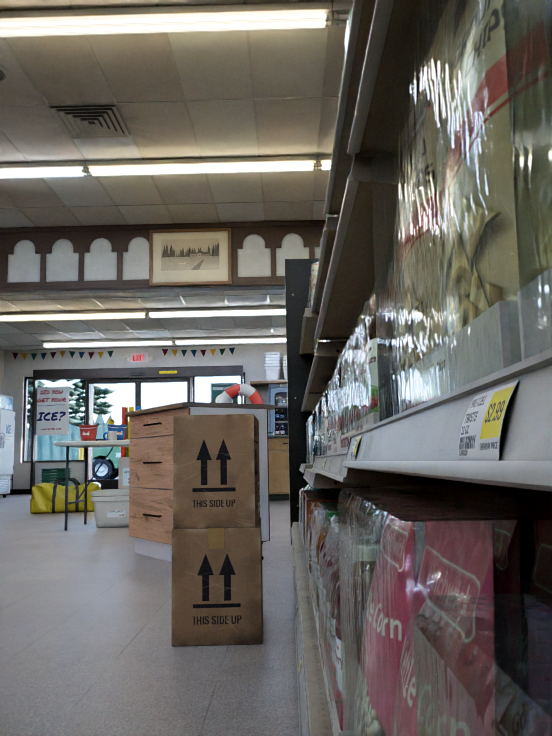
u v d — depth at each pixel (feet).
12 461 40.223
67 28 16.265
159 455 12.833
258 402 26.355
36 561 12.911
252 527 6.891
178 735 4.523
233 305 33.596
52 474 42.077
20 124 21.221
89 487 26.326
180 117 20.991
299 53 17.811
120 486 25.727
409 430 1.453
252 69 18.465
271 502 30.060
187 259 29.913
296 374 15.077
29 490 43.960
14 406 44.718
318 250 30.043
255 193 27.053
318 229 30.111
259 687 5.453
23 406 44.888
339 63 18.299
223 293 31.083
